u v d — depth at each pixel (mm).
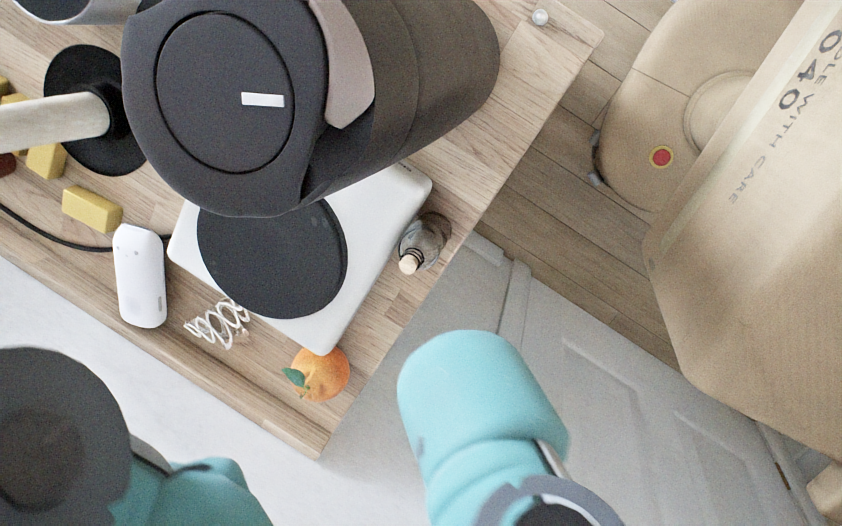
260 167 192
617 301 1484
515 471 77
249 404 652
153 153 193
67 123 481
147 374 632
